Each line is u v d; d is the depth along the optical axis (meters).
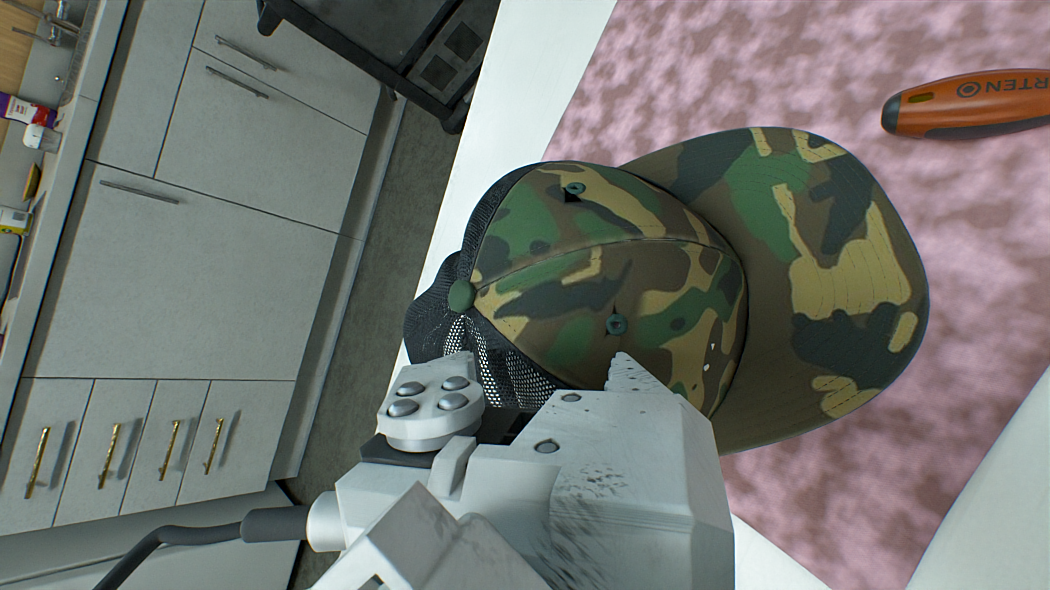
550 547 0.063
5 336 1.141
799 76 0.245
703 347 0.186
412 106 1.823
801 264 0.217
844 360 0.202
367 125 1.692
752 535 0.223
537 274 0.169
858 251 0.208
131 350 1.301
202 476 1.524
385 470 0.081
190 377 1.431
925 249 0.200
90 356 1.236
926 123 0.192
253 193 1.451
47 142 1.135
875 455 0.198
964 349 0.187
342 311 1.852
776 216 0.228
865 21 0.230
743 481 0.227
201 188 1.343
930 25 0.213
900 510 0.190
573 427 0.080
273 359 1.619
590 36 0.345
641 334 0.166
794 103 0.244
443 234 0.411
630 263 0.166
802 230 0.221
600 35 0.339
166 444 1.422
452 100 1.394
